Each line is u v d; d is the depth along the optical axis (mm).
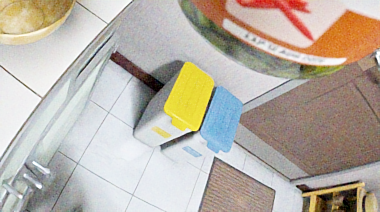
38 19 281
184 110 886
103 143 1068
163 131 981
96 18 344
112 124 1128
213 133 921
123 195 1025
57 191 871
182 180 1220
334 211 1353
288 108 1095
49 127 409
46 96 265
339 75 842
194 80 970
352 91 871
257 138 1383
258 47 58
